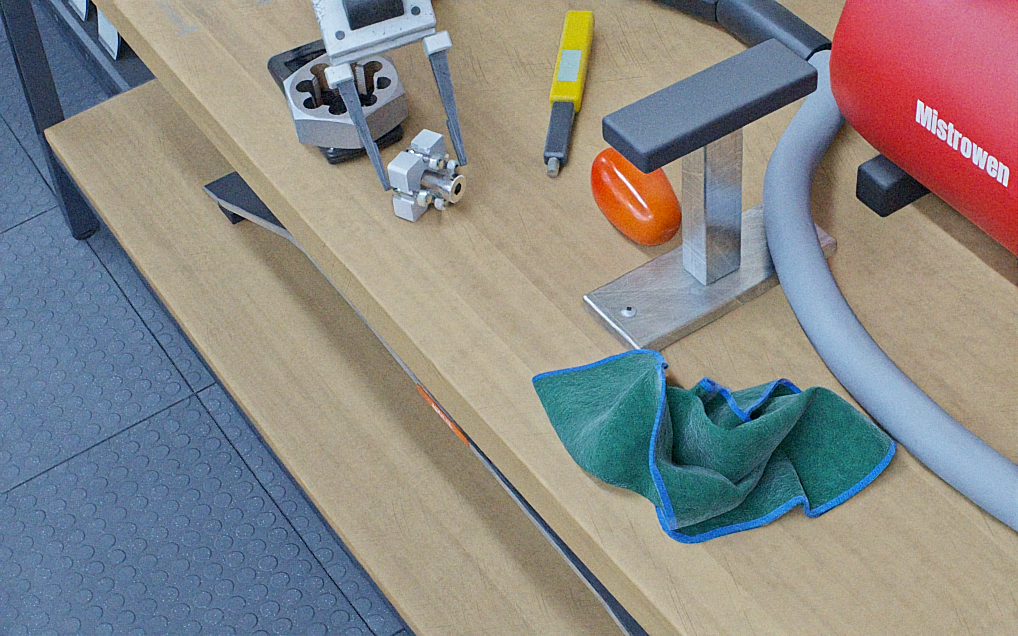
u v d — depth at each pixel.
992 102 0.984
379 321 1.110
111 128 2.320
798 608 0.921
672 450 0.972
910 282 1.098
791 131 1.148
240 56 1.285
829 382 1.037
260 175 1.195
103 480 2.154
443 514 1.833
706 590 0.930
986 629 0.908
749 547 0.950
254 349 2.011
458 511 1.836
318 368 1.988
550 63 1.268
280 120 1.227
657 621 0.933
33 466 2.170
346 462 1.886
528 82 1.252
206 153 2.274
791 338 1.064
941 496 0.974
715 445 0.941
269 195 1.199
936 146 1.026
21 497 2.133
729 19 1.266
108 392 2.264
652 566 0.942
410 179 1.119
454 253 1.123
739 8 1.257
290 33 1.305
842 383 1.021
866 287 1.095
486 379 1.043
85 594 2.024
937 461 0.965
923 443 0.971
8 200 2.554
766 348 1.058
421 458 1.889
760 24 1.243
